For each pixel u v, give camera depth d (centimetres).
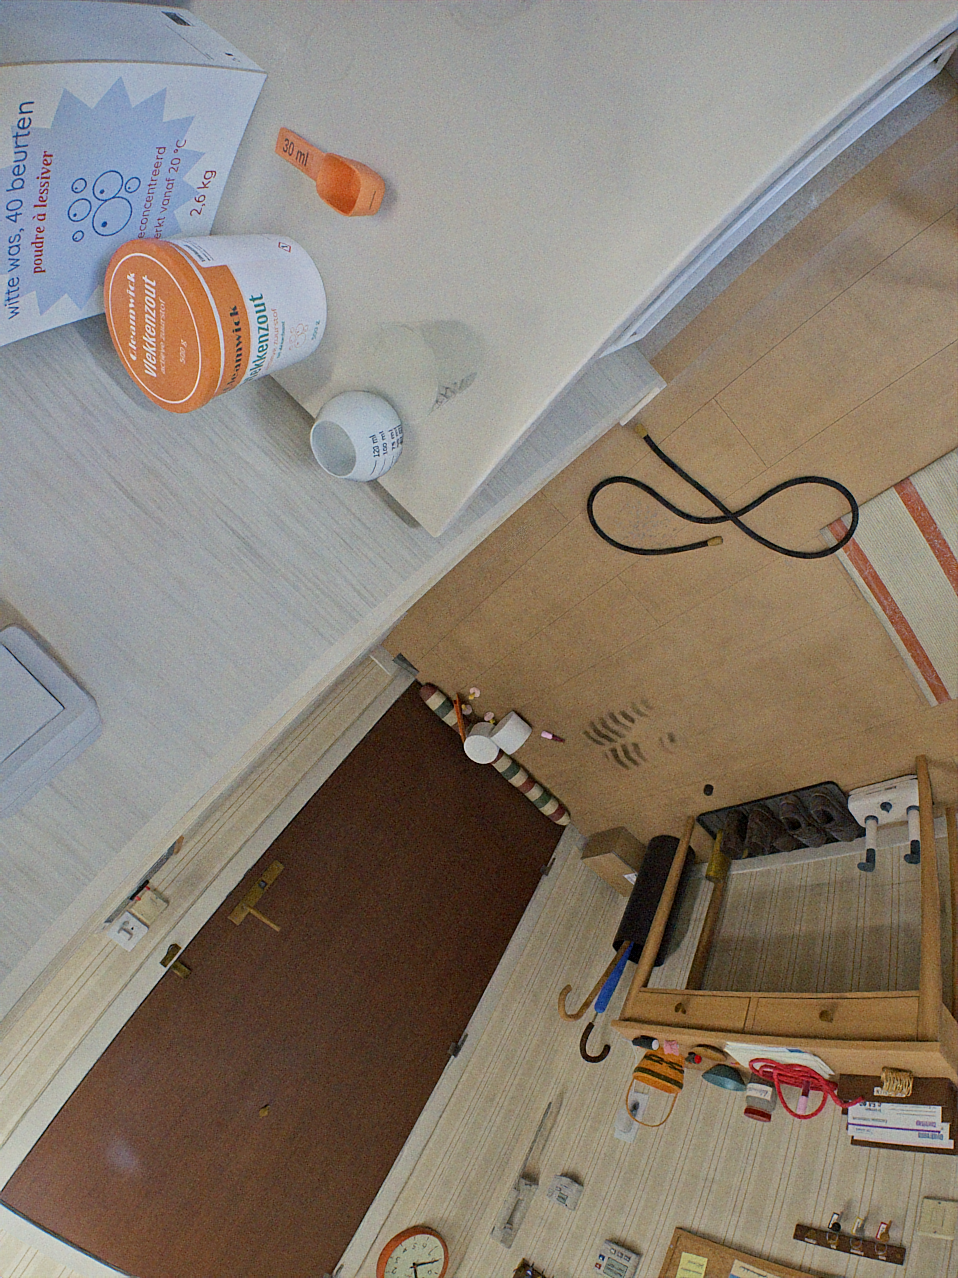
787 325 85.0
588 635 158.1
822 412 92.5
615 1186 131.2
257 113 24.6
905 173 59.4
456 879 193.2
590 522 131.1
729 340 91.4
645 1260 107.6
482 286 28.8
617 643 155.3
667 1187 121.0
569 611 155.1
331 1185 130.7
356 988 158.4
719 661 143.5
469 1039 172.6
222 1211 111.7
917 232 64.8
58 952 22.1
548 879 216.5
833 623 120.9
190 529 33.8
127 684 28.5
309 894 160.5
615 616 149.1
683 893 196.1
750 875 188.2
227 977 137.8
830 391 89.3
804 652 129.7
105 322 33.7
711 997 128.7
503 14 17.5
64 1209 89.8
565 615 156.8
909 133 54.8
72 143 17.8
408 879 182.1
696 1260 99.1
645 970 153.9
